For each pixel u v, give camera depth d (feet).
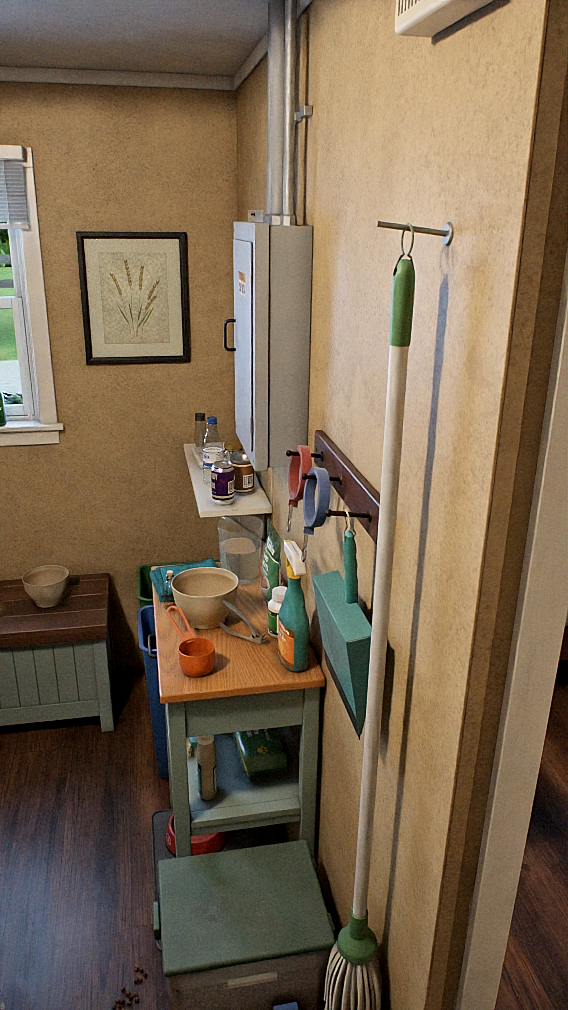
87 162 7.763
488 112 2.442
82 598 8.802
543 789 8.051
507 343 2.397
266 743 6.125
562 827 7.540
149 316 8.444
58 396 8.577
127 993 5.811
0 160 7.557
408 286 2.814
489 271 2.510
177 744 5.247
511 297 2.348
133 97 7.629
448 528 2.988
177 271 8.322
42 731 8.844
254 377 5.147
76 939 6.281
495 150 2.413
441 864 3.236
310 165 4.857
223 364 8.827
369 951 4.072
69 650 8.405
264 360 5.108
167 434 8.999
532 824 7.577
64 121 7.583
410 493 3.393
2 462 8.722
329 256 4.529
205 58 6.888
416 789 3.542
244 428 5.688
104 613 8.480
